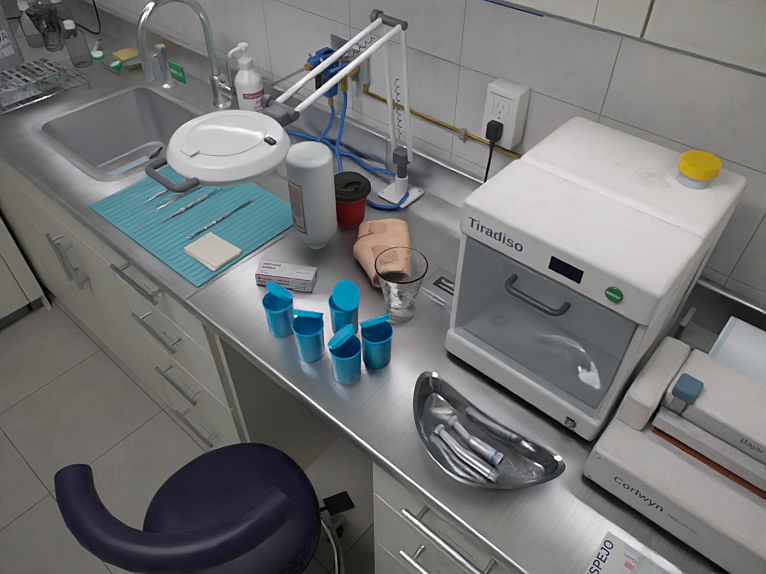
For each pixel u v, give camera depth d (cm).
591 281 71.3
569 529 79.8
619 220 75.3
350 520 171.7
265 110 93.6
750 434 73.5
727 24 55.7
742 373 80.3
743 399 77.1
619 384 78.9
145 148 181.5
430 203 132.7
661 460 77.9
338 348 97.0
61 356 214.9
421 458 87.4
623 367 76.7
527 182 81.3
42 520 171.2
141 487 178.7
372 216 129.2
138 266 118.4
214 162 83.2
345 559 163.8
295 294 111.8
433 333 104.9
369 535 168.6
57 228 159.4
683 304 98.6
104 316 181.0
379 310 108.9
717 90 86.7
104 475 181.5
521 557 77.1
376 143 138.8
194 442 189.8
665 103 92.8
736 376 79.8
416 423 87.3
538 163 85.1
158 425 194.3
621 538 78.9
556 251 72.5
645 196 79.0
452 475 84.2
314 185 107.2
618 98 97.5
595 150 87.3
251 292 112.2
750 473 72.8
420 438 85.4
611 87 97.3
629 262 69.5
